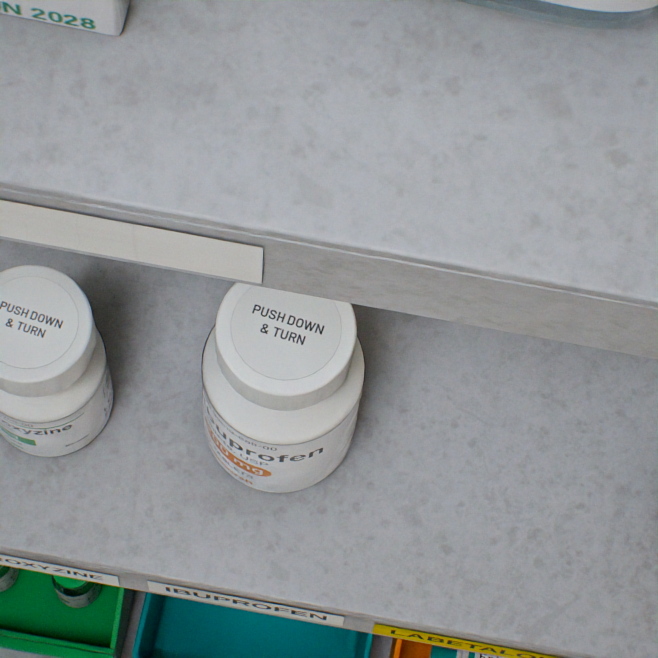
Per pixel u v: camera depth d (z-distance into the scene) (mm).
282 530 710
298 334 624
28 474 713
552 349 740
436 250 382
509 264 382
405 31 399
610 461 726
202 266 405
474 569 709
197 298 739
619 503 720
